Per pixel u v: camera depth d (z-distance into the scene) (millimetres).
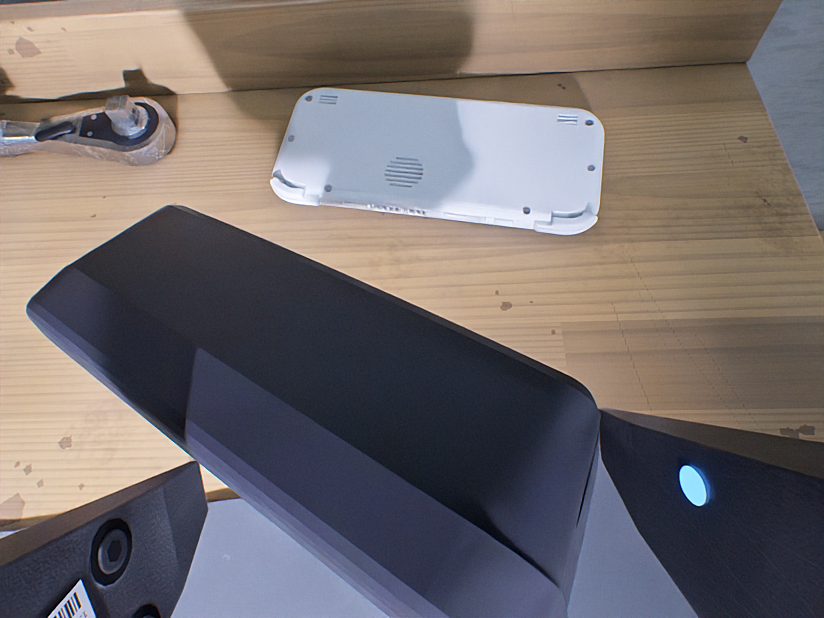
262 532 235
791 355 257
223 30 332
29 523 247
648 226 297
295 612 220
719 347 262
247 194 329
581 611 213
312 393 96
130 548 77
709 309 271
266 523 237
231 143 350
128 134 332
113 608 73
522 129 310
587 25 327
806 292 272
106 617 72
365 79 362
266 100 366
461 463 84
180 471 94
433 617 72
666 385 255
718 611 71
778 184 303
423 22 326
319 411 93
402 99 326
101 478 254
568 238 297
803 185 505
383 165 308
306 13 322
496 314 279
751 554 64
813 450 61
